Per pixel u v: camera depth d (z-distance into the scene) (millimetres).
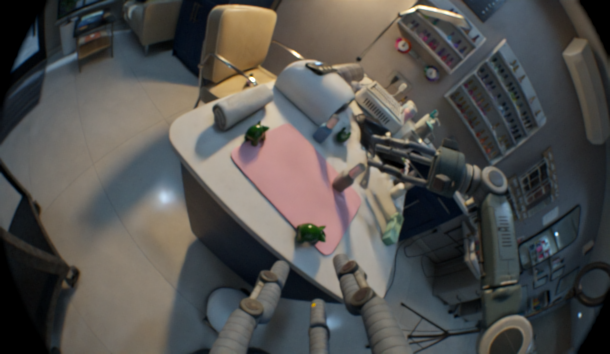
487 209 237
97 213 494
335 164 424
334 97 432
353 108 655
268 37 859
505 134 805
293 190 321
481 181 270
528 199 806
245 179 285
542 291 907
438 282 1530
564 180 521
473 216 1224
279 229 273
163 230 708
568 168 462
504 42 479
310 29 1096
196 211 452
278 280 131
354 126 578
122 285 438
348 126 555
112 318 305
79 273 277
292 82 432
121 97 809
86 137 550
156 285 554
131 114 830
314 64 447
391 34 895
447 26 675
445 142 331
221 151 286
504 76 608
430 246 1686
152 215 705
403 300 1253
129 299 426
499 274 161
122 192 639
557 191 595
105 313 290
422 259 1674
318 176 370
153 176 793
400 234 1363
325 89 428
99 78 693
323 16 998
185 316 555
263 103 358
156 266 601
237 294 557
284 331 751
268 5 1032
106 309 307
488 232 220
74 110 490
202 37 1010
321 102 431
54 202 278
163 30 994
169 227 734
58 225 267
